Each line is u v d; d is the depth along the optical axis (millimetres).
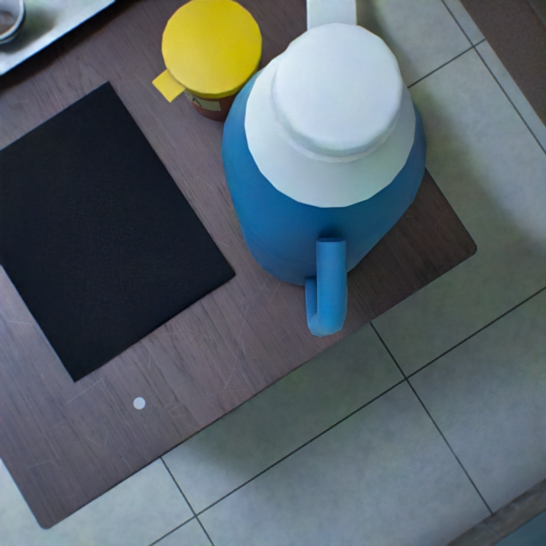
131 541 1082
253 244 541
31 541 1082
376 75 321
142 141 678
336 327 415
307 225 396
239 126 396
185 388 659
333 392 1104
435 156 1141
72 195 673
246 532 1084
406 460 1094
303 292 667
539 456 1094
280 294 667
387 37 1160
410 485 1091
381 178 366
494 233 1128
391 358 1109
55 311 662
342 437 1098
